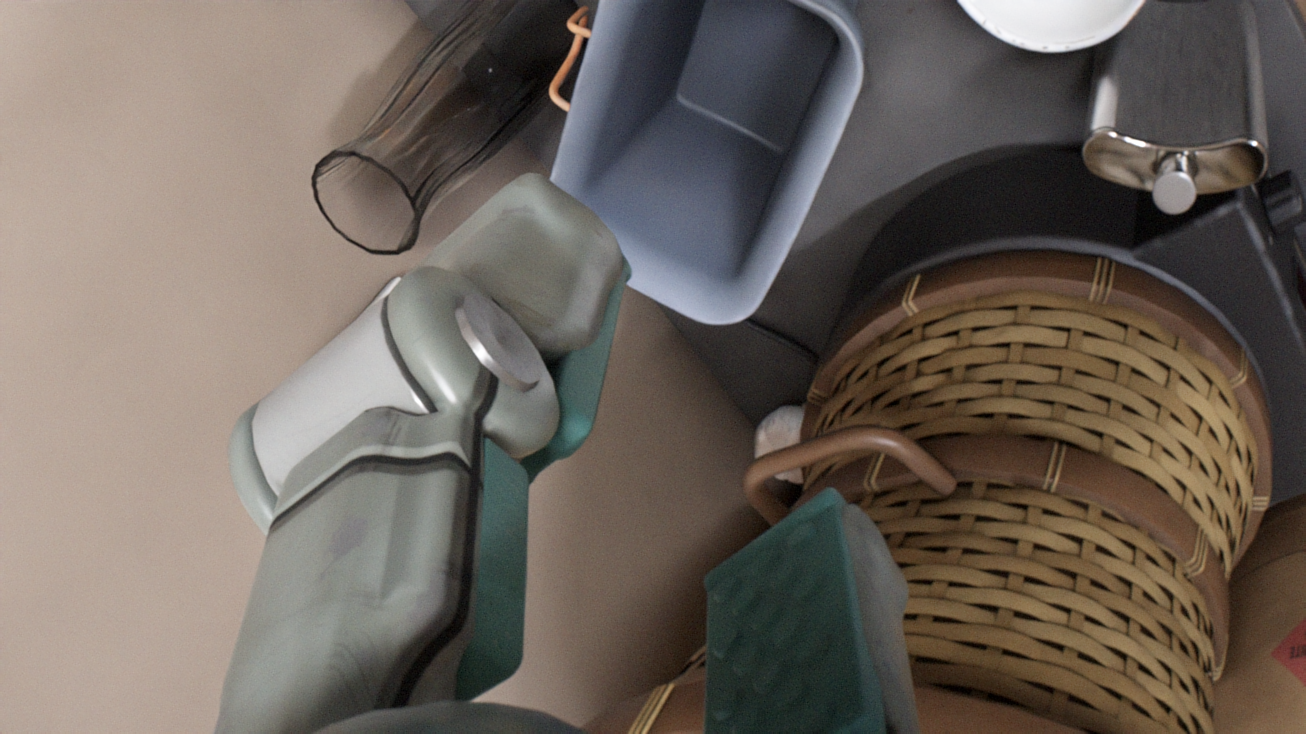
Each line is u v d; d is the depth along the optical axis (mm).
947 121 658
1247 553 967
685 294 672
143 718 591
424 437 65
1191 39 497
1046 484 446
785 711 82
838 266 756
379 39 859
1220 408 470
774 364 828
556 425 72
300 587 57
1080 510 433
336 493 63
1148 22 522
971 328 547
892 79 669
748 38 715
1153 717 340
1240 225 466
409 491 61
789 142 731
